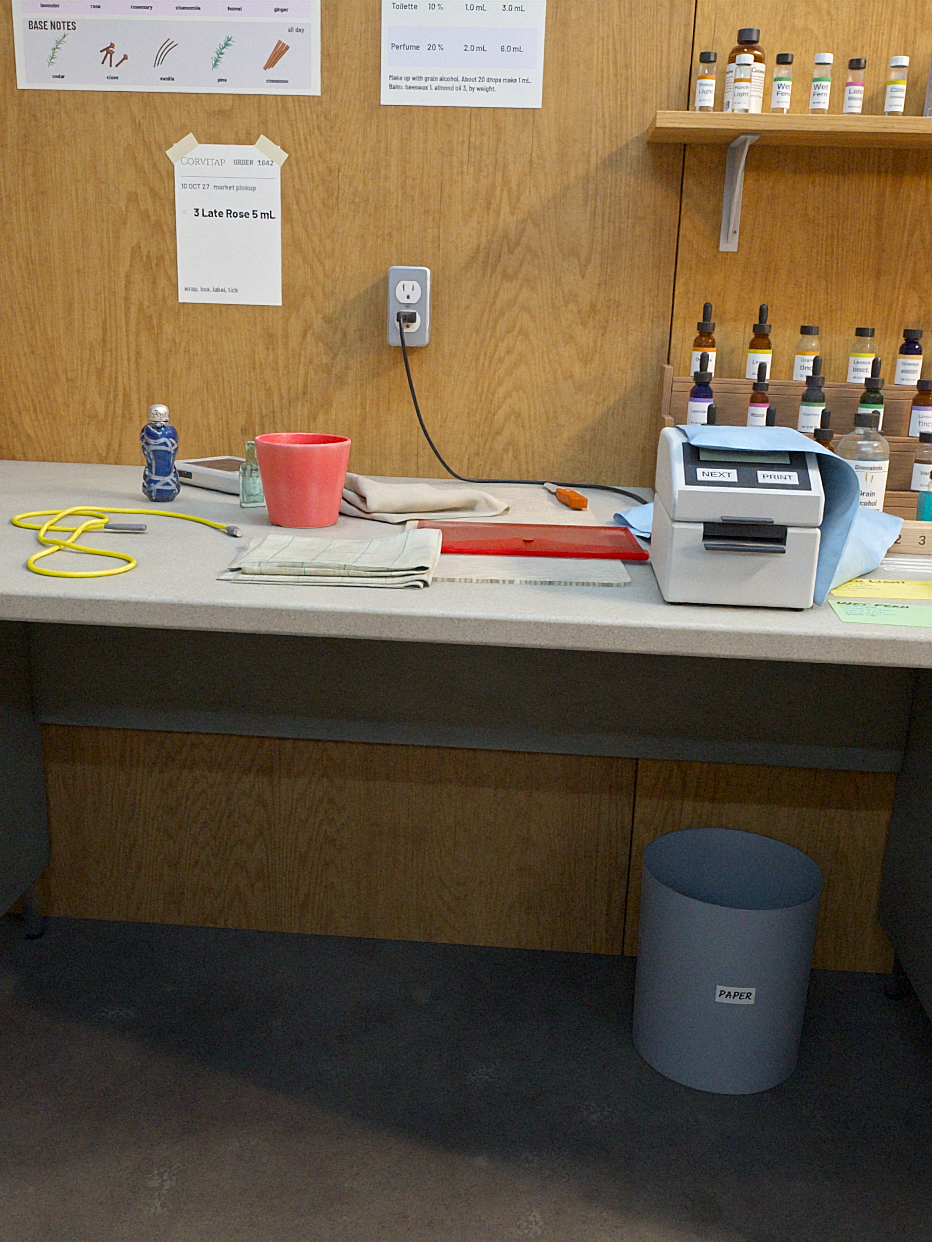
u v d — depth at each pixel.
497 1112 1.544
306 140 1.623
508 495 1.579
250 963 1.866
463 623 1.011
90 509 1.378
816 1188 1.430
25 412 1.755
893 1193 1.426
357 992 1.798
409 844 1.897
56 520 1.328
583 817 1.862
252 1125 1.506
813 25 1.537
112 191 1.661
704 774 1.827
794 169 1.586
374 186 1.632
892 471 1.549
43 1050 1.639
